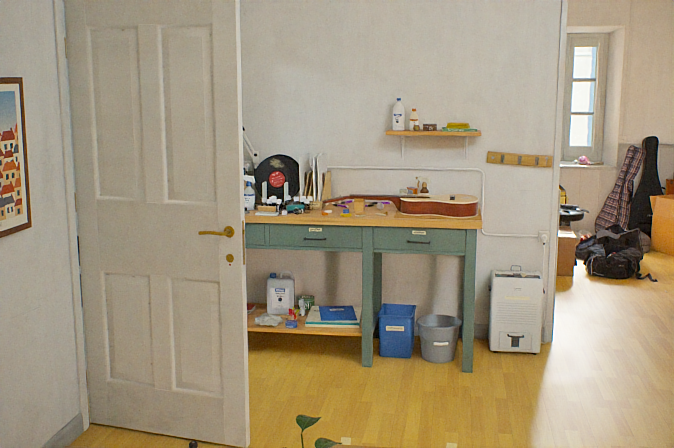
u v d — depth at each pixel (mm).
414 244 4465
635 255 6717
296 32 4969
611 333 5245
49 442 3490
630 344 5030
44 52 3378
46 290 3448
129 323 3706
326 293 5256
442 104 4913
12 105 3103
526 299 4775
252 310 5064
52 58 3445
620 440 3709
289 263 5257
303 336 5190
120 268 3662
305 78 5013
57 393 3569
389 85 4941
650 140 8017
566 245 6687
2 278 3110
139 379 3751
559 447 3640
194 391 3659
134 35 3435
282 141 5111
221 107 3349
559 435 3761
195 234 3500
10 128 3096
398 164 5024
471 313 4485
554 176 4878
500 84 4838
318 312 4928
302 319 4901
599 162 8439
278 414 3996
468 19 4796
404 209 4568
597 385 4366
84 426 3806
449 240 4430
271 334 5230
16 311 3216
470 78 4859
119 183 3587
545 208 4935
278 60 5018
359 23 4899
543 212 4941
